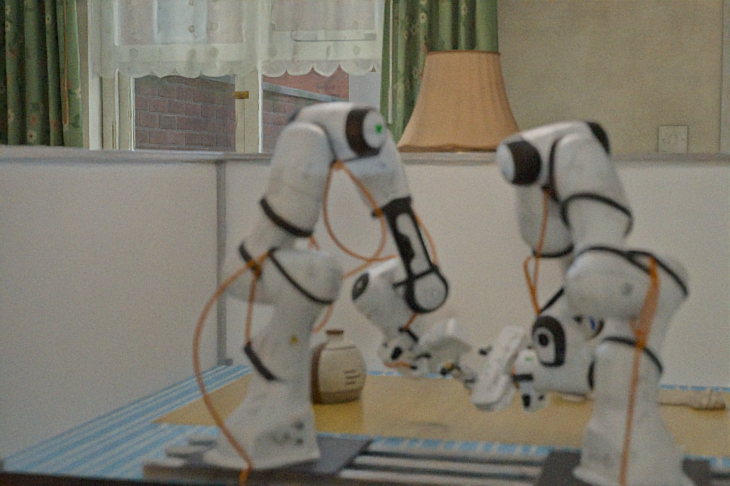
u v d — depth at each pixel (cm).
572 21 396.0
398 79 389.9
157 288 313.4
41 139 423.2
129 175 296.0
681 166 322.9
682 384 326.4
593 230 215.9
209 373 341.9
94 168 278.2
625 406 213.4
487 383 262.8
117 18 430.4
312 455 228.4
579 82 396.8
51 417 261.5
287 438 226.0
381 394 311.4
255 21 430.8
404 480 216.8
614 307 209.4
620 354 213.7
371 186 251.2
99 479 229.8
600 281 207.7
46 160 257.1
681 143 389.9
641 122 393.2
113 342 289.5
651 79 391.7
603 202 216.7
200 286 341.7
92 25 436.1
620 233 214.5
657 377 215.7
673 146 390.5
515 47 400.7
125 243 294.6
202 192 341.8
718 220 321.6
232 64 428.0
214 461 224.8
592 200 217.8
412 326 264.7
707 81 387.9
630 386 213.1
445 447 254.2
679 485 207.9
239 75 436.7
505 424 276.4
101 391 284.0
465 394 311.9
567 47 396.9
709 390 298.3
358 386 302.6
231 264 233.3
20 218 247.4
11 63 419.7
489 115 348.1
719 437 264.8
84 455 246.4
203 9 423.0
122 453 248.1
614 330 221.0
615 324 221.7
